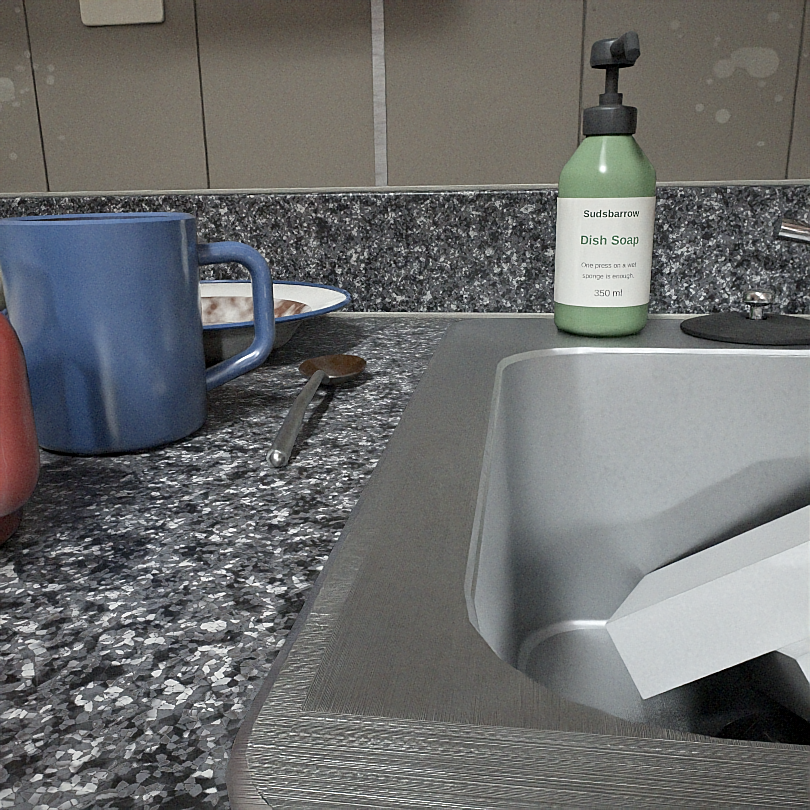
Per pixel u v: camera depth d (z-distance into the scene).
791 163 0.608
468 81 0.625
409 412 0.382
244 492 0.297
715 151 0.613
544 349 0.517
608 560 0.546
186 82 0.657
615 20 0.599
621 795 0.144
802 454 0.512
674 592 0.415
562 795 0.144
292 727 0.163
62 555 0.249
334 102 0.644
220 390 0.443
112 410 0.331
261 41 0.640
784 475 0.517
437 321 0.644
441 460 0.316
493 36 0.614
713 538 0.532
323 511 0.279
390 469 0.308
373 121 0.644
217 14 0.639
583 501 0.539
